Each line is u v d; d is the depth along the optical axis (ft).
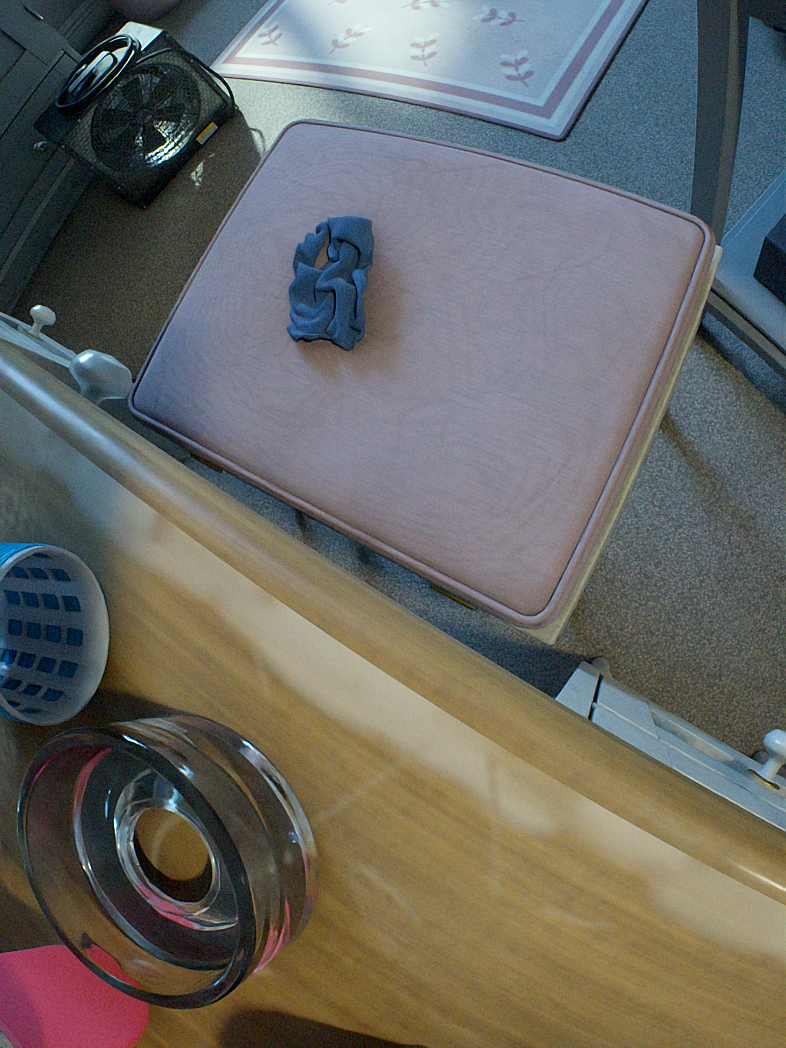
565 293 1.493
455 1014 0.437
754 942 0.368
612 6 3.128
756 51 2.784
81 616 0.602
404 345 1.617
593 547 1.541
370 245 1.613
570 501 1.434
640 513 2.792
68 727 0.605
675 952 0.390
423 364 1.594
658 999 0.384
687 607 2.664
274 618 0.541
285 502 1.706
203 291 1.852
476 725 0.474
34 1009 0.423
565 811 0.442
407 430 1.577
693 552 2.687
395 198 1.665
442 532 1.514
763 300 2.248
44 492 0.656
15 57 3.155
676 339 1.412
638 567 2.764
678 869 0.404
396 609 0.551
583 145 3.101
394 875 0.476
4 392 0.709
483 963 0.439
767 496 2.597
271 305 1.730
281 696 0.530
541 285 1.522
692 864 0.401
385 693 0.501
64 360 1.905
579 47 3.168
